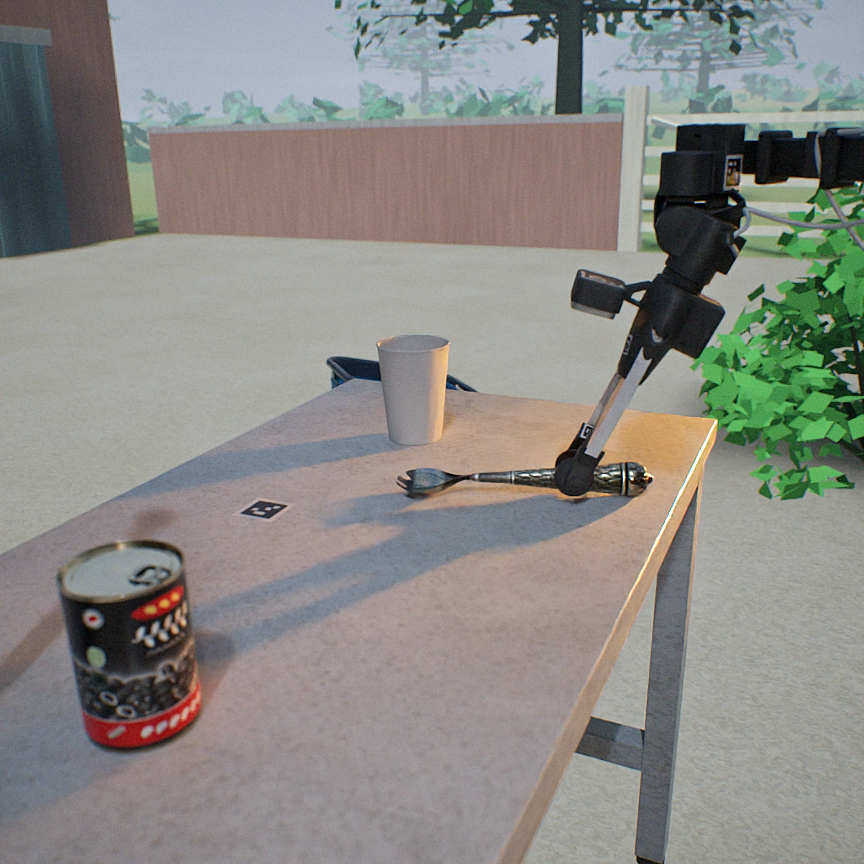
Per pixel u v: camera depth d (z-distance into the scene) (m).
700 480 1.111
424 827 0.464
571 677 0.591
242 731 0.543
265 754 0.522
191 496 0.902
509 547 0.778
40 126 8.692
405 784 0.496
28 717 0.559
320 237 9.481
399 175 8.844
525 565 0.745
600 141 7.866
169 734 0.528
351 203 9.186
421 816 0.472
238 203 9.823
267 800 0.486
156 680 0.513
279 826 0.467
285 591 0.710
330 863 0.442
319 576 0.733
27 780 0.503
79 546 0.795
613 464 0.878
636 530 0.806
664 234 0.771
